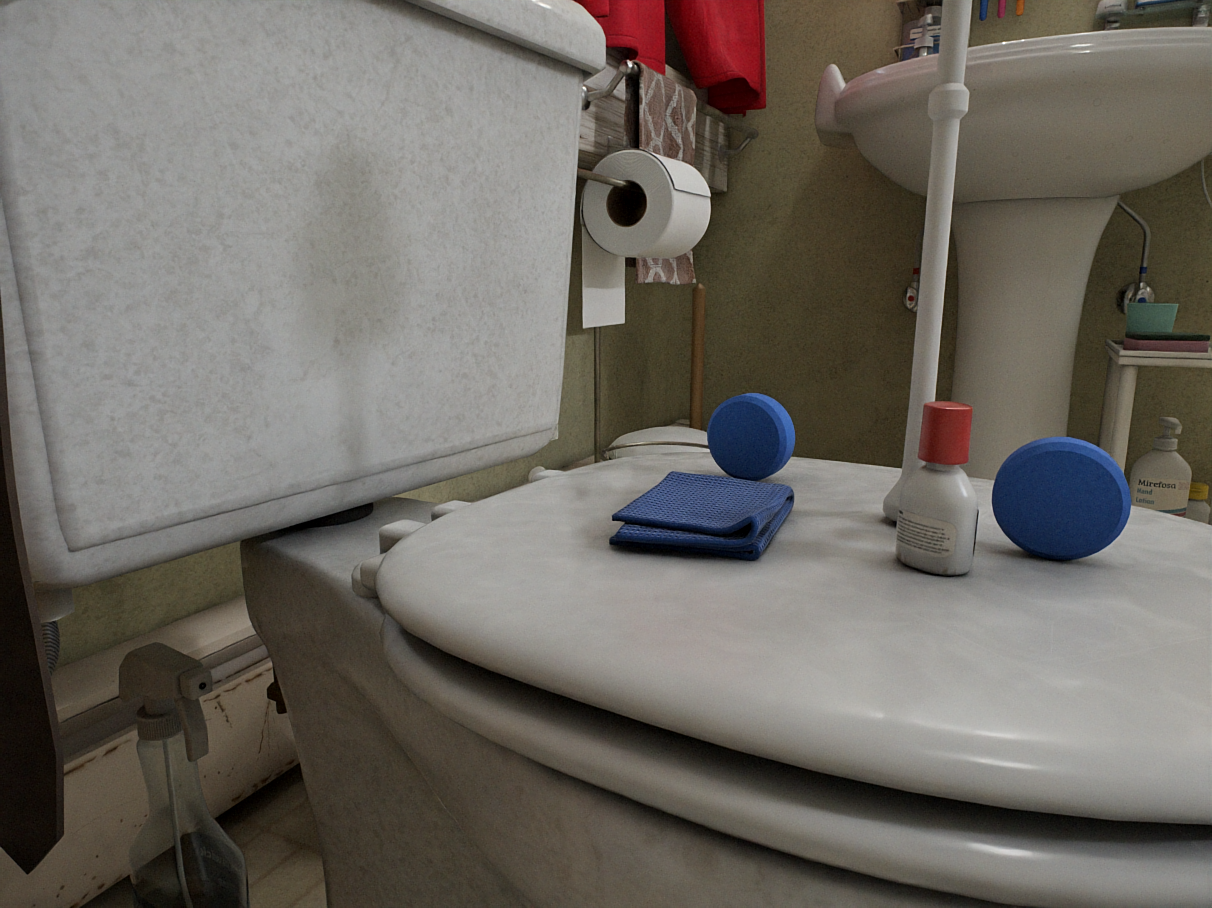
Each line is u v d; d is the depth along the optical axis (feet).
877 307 5.579
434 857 1.509
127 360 1.273
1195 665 0.820
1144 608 0.959
